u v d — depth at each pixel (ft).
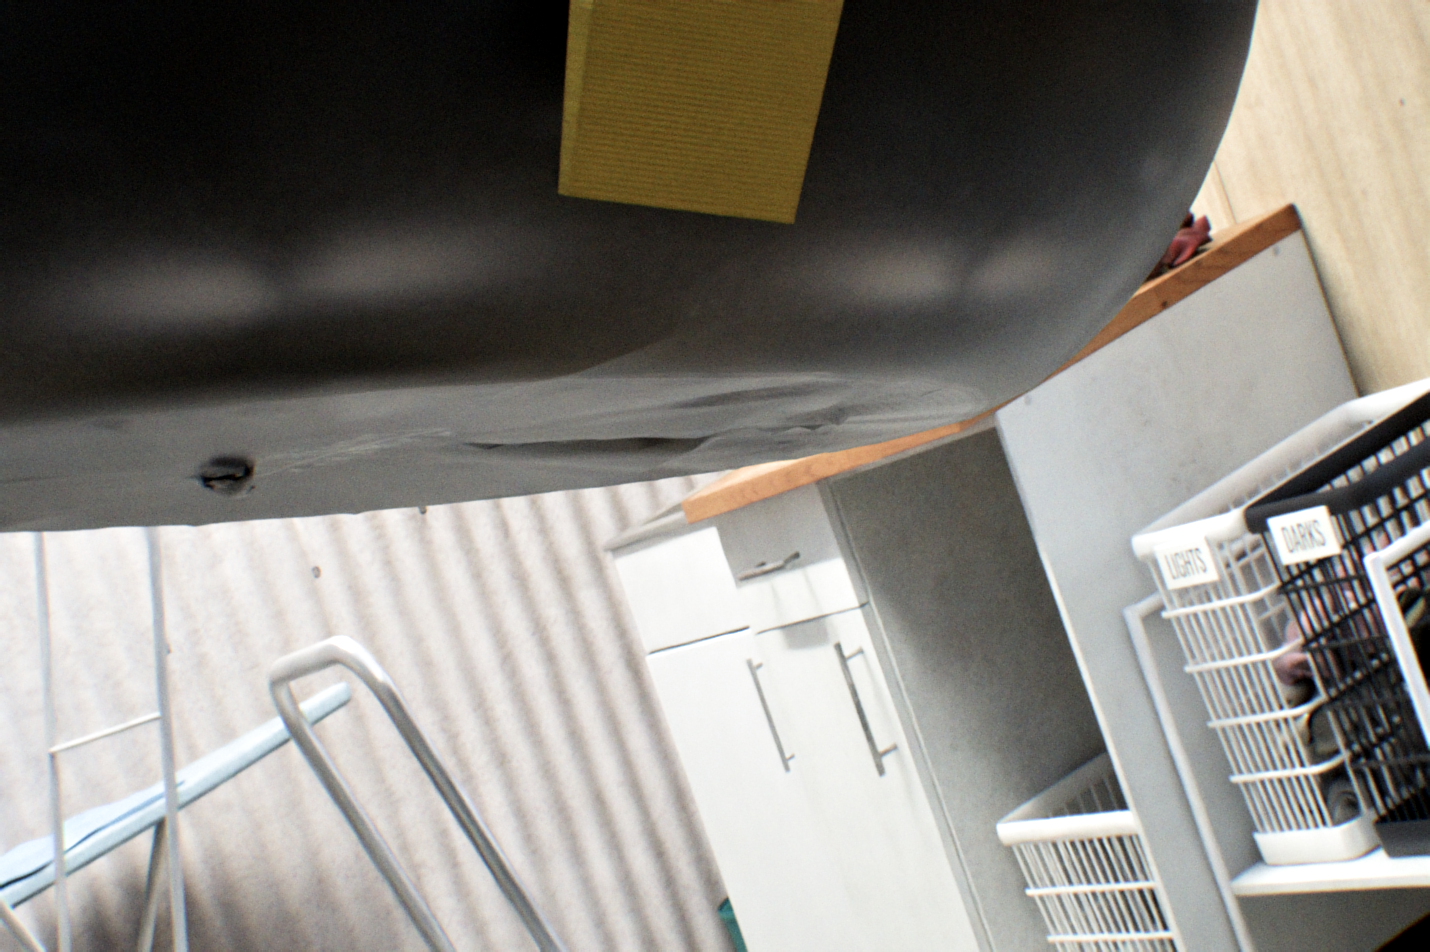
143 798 19.122
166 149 0.871
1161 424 15.556
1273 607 15.688
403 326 0.914
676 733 19.837
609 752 21.390
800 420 1.141
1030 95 0.963
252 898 20.465
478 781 21.085
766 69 0.854
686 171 0.853
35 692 20.077
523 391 0.974
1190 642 15.501
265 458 1.151
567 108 0.842
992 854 17.025
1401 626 13.558
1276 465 15.622
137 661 20.313
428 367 0.931
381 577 20.924
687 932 21.491
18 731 20.015
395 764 20.870
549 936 12.083
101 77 0.863
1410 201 15.190
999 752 17.097
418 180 0.883
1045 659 17.250
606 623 21.463
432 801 20.933
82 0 0.856
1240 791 15.523
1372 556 13.551
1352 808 14.965
